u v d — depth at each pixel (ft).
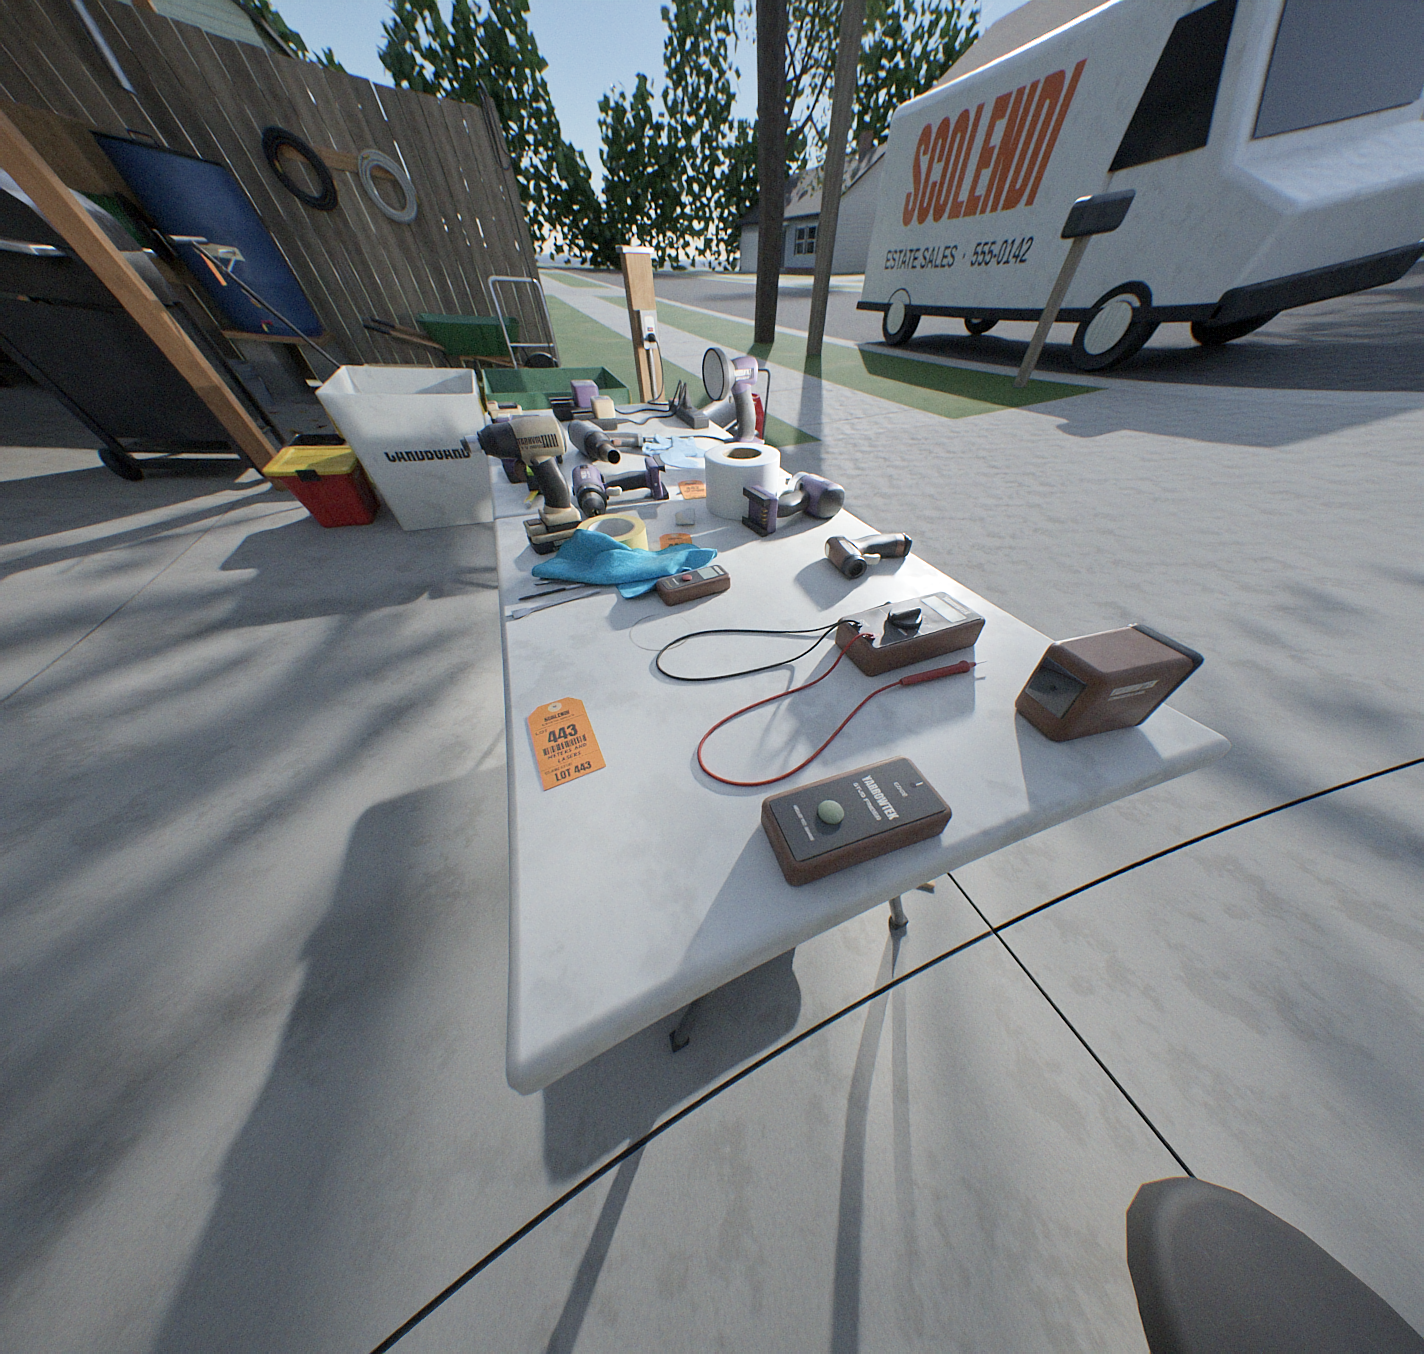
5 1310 2.566
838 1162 2.591
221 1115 2.860
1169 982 3.227
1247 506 8.741
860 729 1.637
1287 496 8.953
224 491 9.451
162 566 7.284
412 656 5.759
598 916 1.171
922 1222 2.484
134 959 3.441
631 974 1.079
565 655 1.966
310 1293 2.446
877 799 1.297
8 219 7.931
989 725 1.652
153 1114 2.902
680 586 2.235
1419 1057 3.107
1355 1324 2.267
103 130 13.478
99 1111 2.942
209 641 5.976
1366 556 7.278
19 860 4.009
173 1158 2.779
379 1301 2.407
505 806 4.140
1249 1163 2.725
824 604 2.265
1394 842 4.036
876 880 1.238
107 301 8.438
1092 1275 2.440
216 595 6.743
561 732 1.629
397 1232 2.516
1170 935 3.425
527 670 1.892
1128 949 3.343
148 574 7.107
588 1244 2.442
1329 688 5.287
